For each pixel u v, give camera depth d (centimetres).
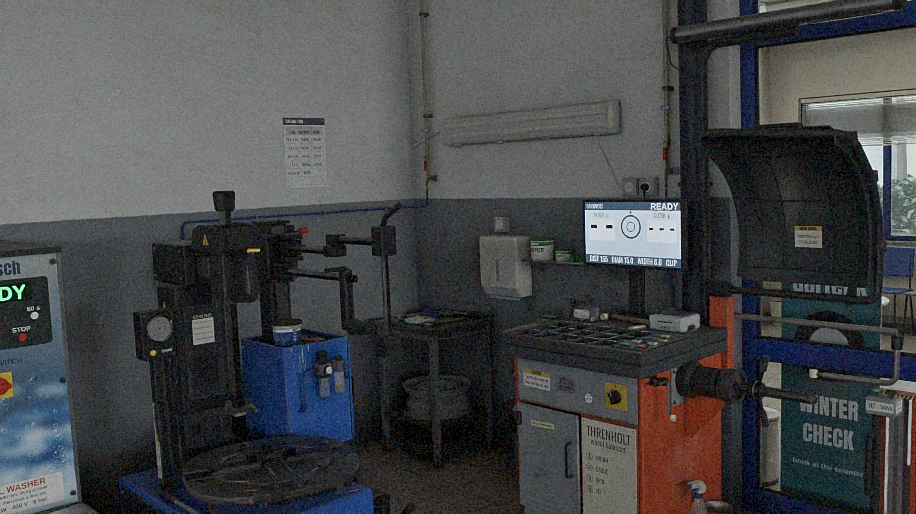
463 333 514.4
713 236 384.1
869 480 251.8
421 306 541.3
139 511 312.9
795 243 331.0
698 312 377.3
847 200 310.8
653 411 319.1
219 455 308.7
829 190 313.9
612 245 379.0
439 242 522.9
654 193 400.8
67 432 298.7
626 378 317.9
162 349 305.9
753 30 331.7
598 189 429.6
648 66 401.0
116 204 406.2
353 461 297.4
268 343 356.6
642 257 367.7
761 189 333.5
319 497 300.0
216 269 304.6
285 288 360.3
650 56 399.7
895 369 307.6
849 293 313.7
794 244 331.5
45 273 291.4
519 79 462.0
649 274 411.6
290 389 338.7
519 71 461.5
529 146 461.2
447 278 520.5
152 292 420.7
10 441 285.4
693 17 365.9
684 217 351.3
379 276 520.5
